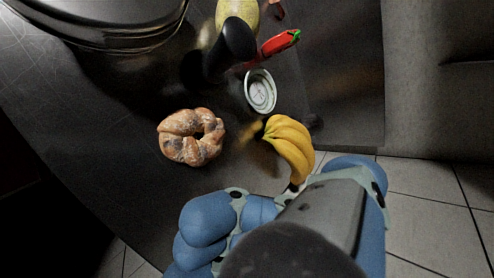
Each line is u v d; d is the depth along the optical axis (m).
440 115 0.273
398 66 0.285
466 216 0.198
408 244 0.205
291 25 0.369
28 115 0.092
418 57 0.257
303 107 0.429
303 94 0.428
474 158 0.260
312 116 0.356
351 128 0.398
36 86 0.095
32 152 0.415
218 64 0.146
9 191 0.299
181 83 0.179
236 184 0.248
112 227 0.132
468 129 0.250
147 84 0.153
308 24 0.341
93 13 0.075
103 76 0.126
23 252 0.469
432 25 0.223
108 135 0.131
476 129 0.241
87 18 0.074
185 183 0.186
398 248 0.206
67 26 0.073
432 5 0.211
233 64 0.138
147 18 0.096
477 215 0.192
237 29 0.113
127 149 0.142
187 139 0.164
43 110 0.099
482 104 0.222
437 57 0.238
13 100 0.086
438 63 0.241
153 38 0.112
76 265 0.435
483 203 0.200
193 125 0.167
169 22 0.110
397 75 0.294
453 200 0.226
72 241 0.587
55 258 0.504
